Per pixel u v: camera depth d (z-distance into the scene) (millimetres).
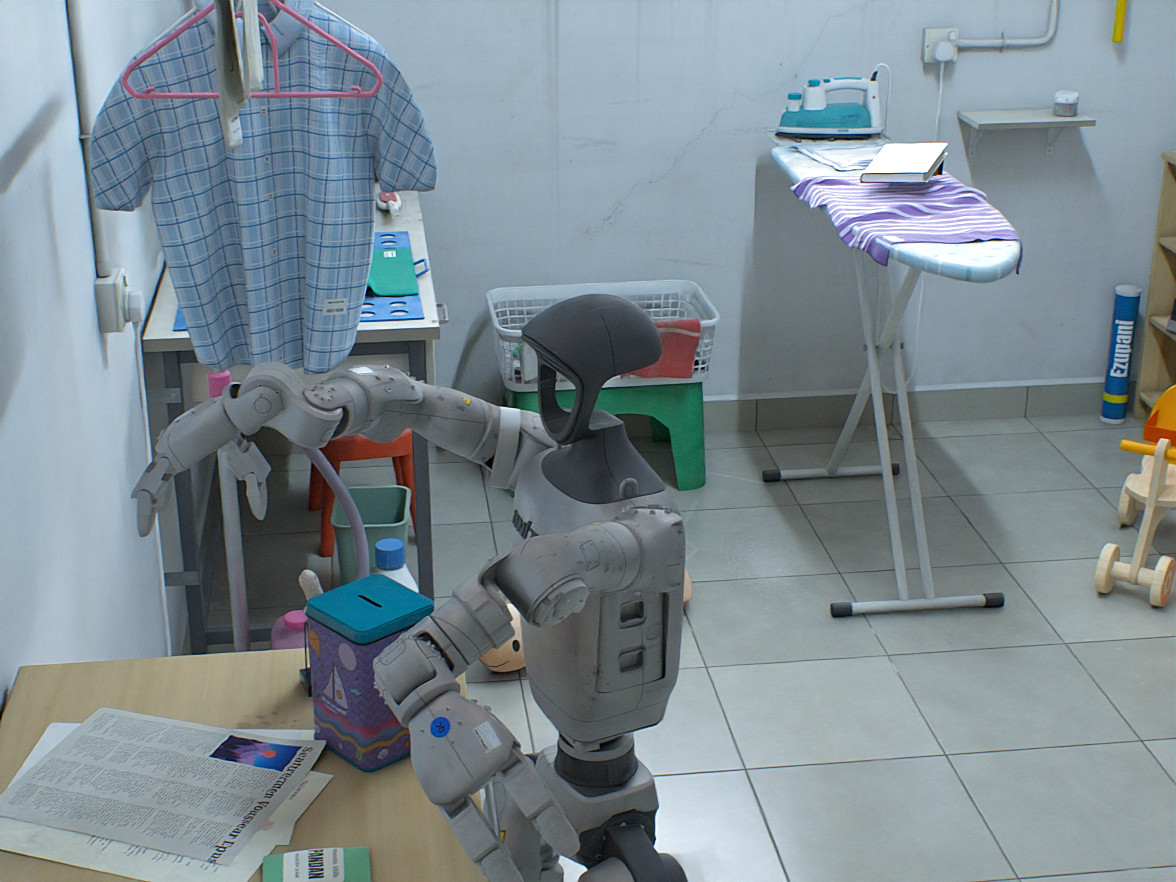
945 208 3802
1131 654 3774
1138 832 3167
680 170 4676
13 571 2076
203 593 3645
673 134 4636
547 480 1854
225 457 3082
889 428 4996
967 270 3414
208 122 2449
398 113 2549
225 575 4147
